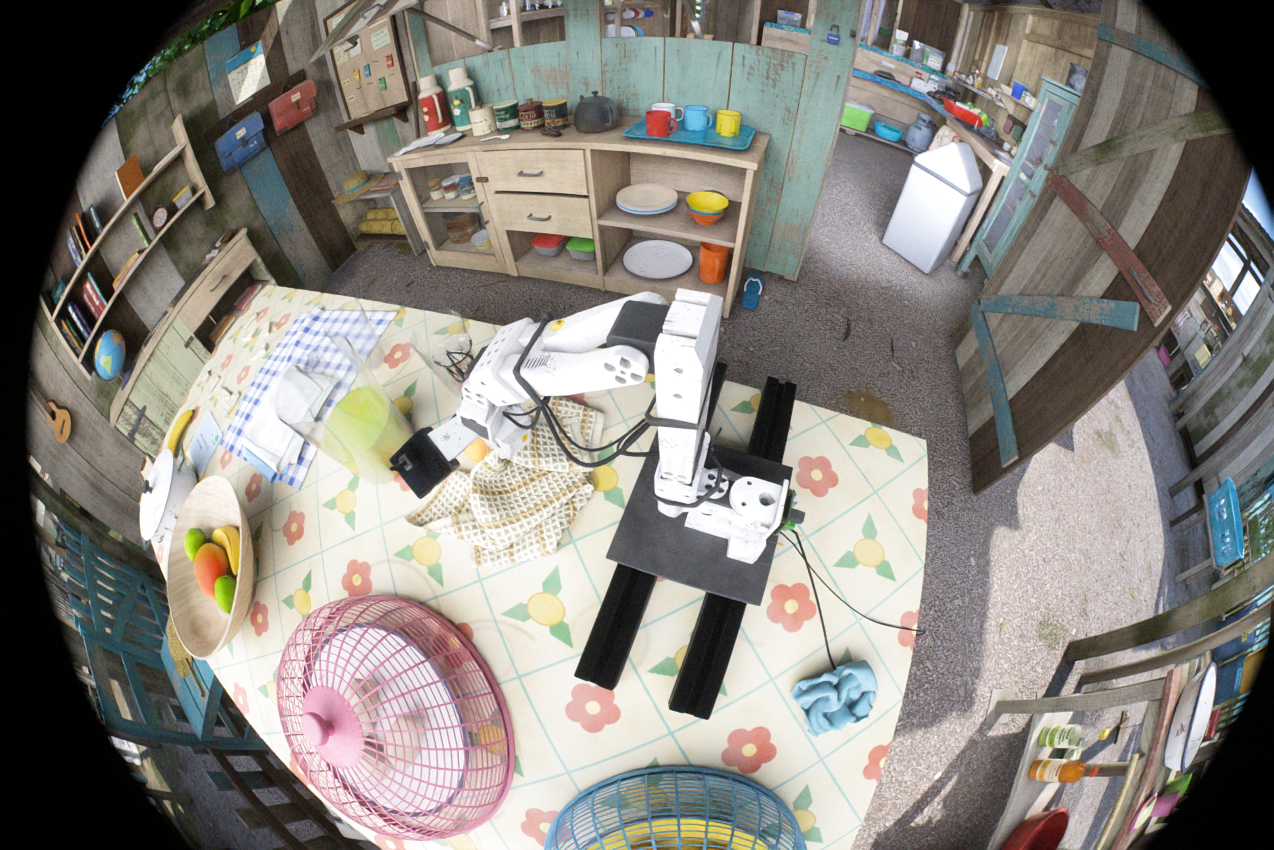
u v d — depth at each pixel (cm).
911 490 46.9
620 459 48.8
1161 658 39.1
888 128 344.7
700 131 121.0
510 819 25.7
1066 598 101.1
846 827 25.1
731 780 28.5
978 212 177.1
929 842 58.7
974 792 66.6
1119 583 98.5
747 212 126.9
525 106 117.0
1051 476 131.5
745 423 51.7
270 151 104.7
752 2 419.4
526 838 24.5
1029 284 105.1
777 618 39.2
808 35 284.6
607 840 22.6
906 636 37.2
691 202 141.6
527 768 29.5
